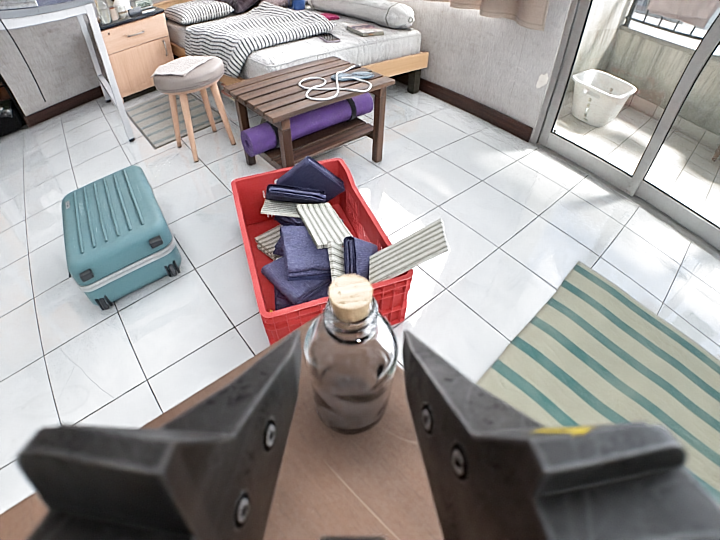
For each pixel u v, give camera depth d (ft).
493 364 3.338
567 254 4.345
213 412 0.247
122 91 7.175
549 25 4.804
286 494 0.558
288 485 0.568
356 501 0.554
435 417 0.293
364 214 3.928
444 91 7.020
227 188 5.100
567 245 4.452
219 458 0.203
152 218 3.577
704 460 2.582
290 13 6.468
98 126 6.687
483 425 0.235
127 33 6.474
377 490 0.567
